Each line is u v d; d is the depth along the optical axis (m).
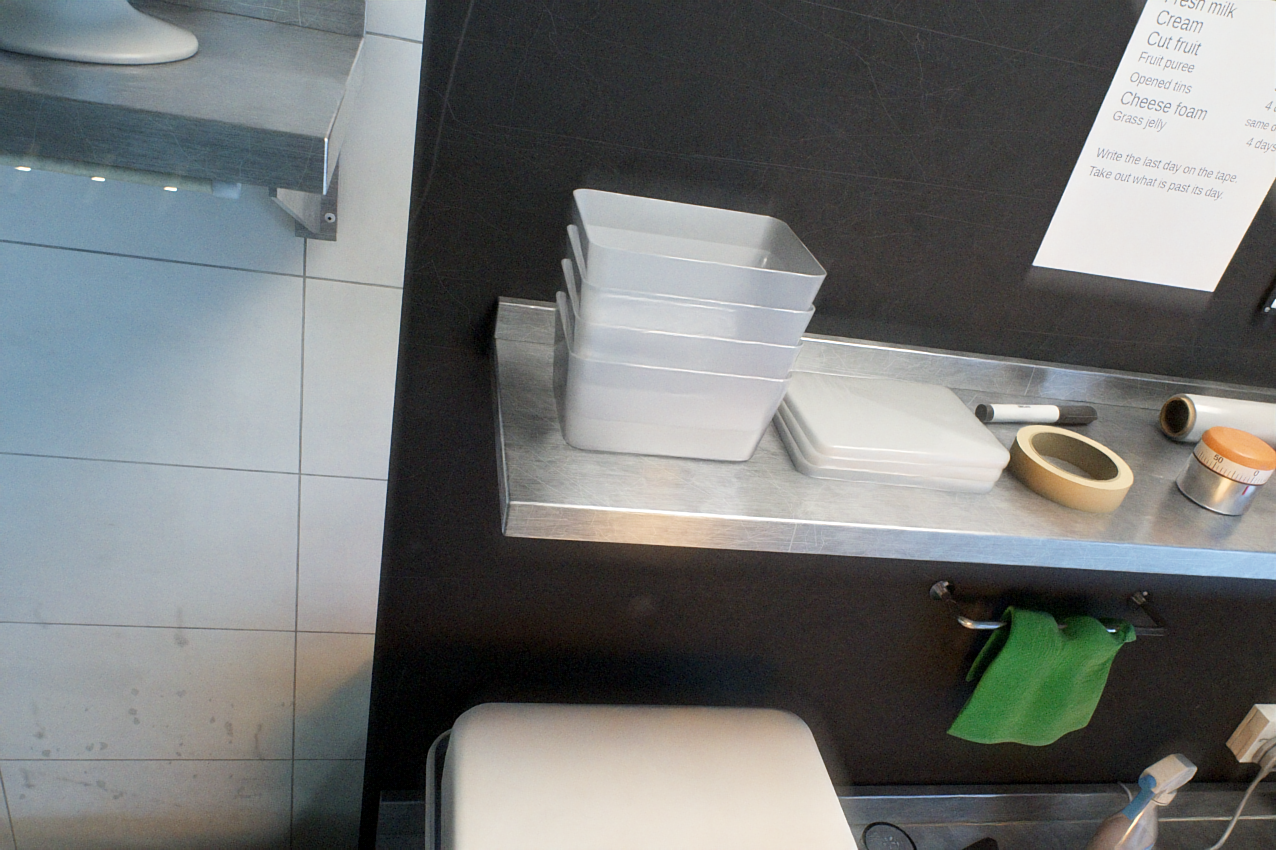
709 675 1.152
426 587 1.006
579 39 0.741
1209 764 1.446
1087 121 0.849
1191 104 0.856
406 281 0.822
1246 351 1.023
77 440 0.849
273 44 0.624
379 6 0.705
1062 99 0.834
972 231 0.889
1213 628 1.269
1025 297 0.938
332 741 1.105
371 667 1.053
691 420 0.796
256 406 0.861
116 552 0.918
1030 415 0.917
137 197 0.748
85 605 0.945
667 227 0.836
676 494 0.697
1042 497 0.808
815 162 0.827
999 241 0.899
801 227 0.857
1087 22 0.801
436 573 0.998
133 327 0.803
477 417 0.906
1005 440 0.887
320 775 1.131
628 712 0.955
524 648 1.077
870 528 0.716
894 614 1.150
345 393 0.869
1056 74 0.821
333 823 1.181
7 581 0.915
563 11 0.728
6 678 0.977
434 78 0.738
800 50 0.774
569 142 0.782
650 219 0.829
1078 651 1.100
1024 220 0.892
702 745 0.938
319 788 1.143
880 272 0.896
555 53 0.743
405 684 1.076
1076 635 1.103
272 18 0.678
